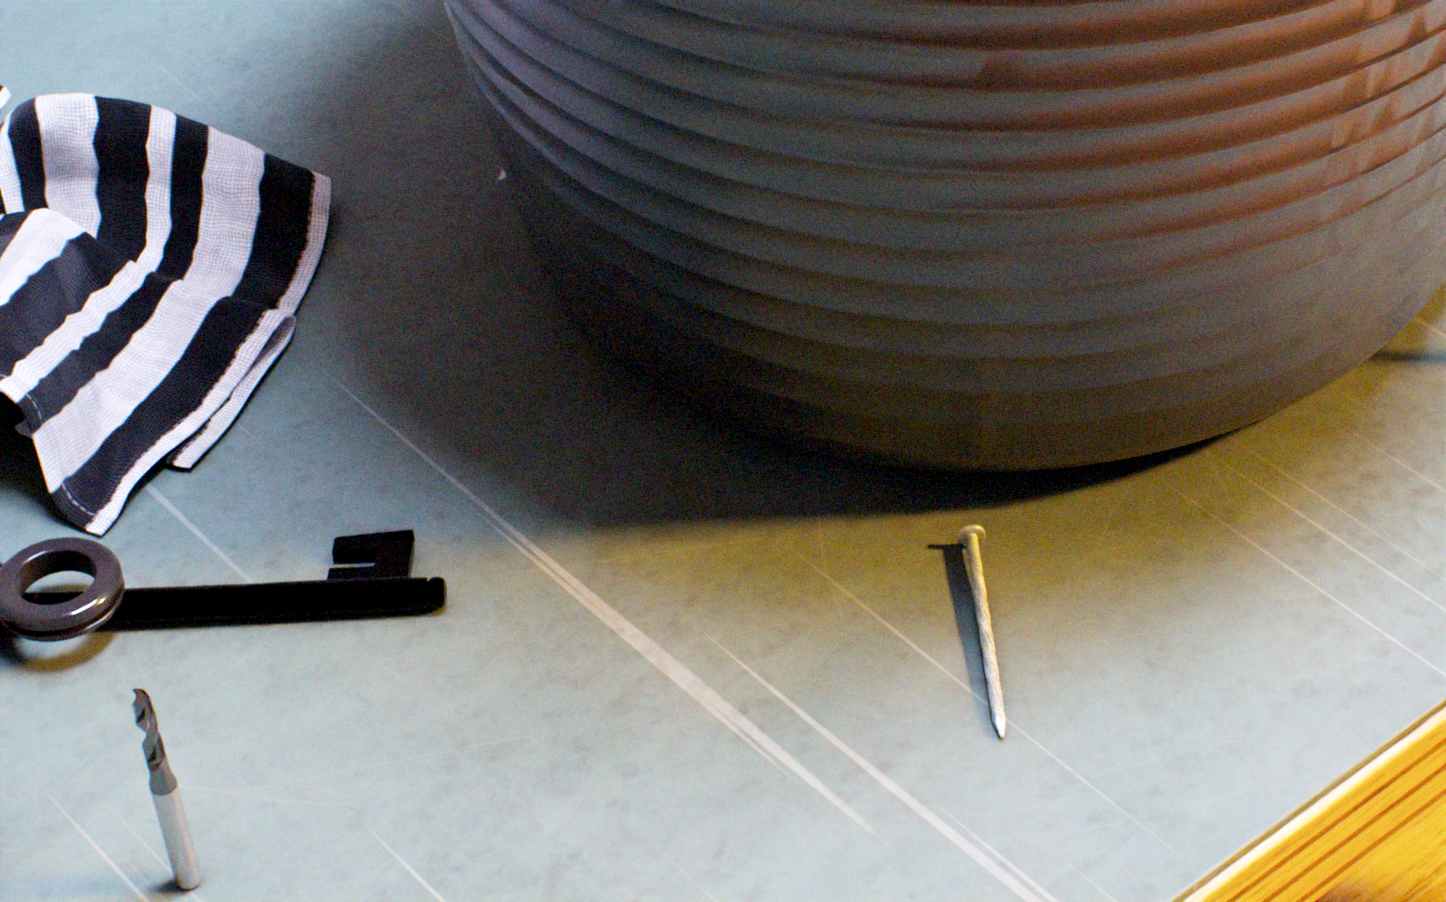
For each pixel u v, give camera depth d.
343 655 0.755
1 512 0.802
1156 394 0.750
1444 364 0.807
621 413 0.814
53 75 0.946
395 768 0.727
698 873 0.697
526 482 0.797
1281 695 0.725
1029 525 0.773
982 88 0.668
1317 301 0.747
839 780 0.715
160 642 0.763
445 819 0.714
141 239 0.878
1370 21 0.678
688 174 0.719
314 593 0.760
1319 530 0.765
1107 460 0.770
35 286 0.824
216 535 0.790
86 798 0.726
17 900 0.704
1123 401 0.750
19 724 0.745
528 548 0.779
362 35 0.951
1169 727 0.720
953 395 0.747
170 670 0.755
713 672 0.743
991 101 0.671
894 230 0.706
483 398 0.822
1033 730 0.722
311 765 0.729
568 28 0.708
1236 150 0.692
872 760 0.719
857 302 0.729
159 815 0.687
